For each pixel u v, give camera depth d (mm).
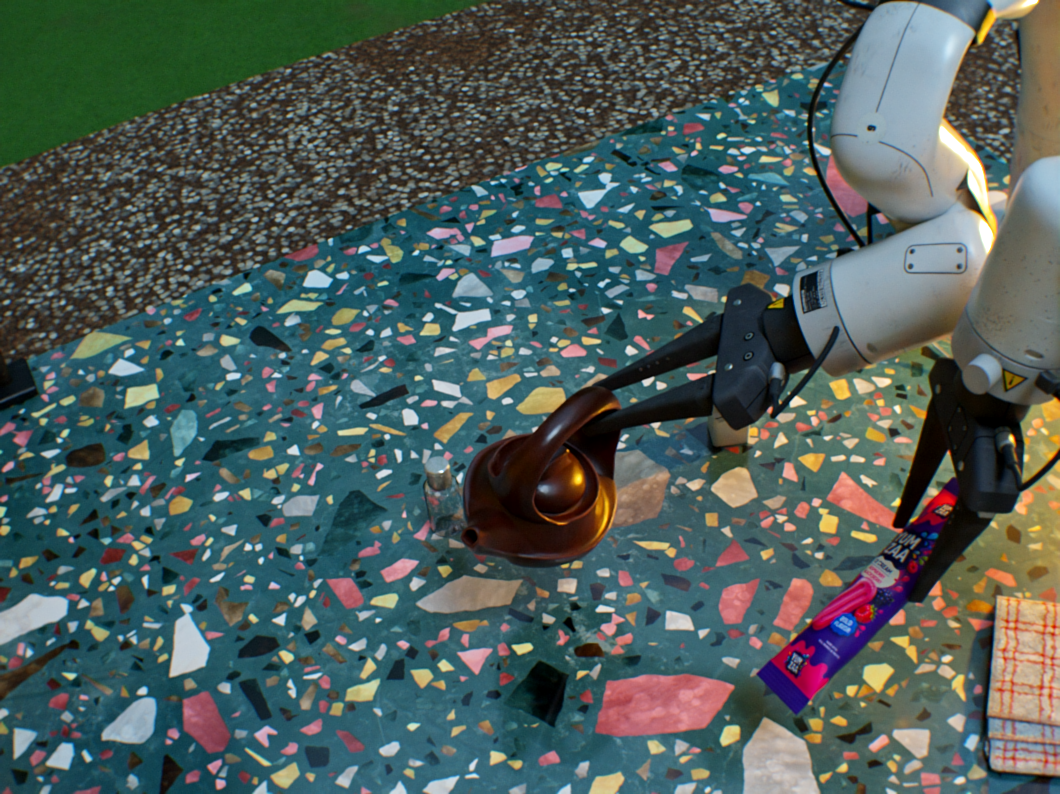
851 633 871
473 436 1207
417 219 1490
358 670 1014
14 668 1038
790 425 1180
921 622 997
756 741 931
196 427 1251
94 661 1039
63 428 1268
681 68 3481
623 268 1383
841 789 892
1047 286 686
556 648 1015
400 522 1133
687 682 978
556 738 951
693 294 1339
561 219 1464
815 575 1045
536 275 1387
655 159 1545
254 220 3089
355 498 1160
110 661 1038
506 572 1079
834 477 1126
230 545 1128
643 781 915
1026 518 1066
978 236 797
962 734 914
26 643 1058
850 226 904
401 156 3248
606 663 999
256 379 1298
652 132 1593
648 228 1436
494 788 922
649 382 1242
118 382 1316
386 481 1172
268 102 3551
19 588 1107
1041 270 683
